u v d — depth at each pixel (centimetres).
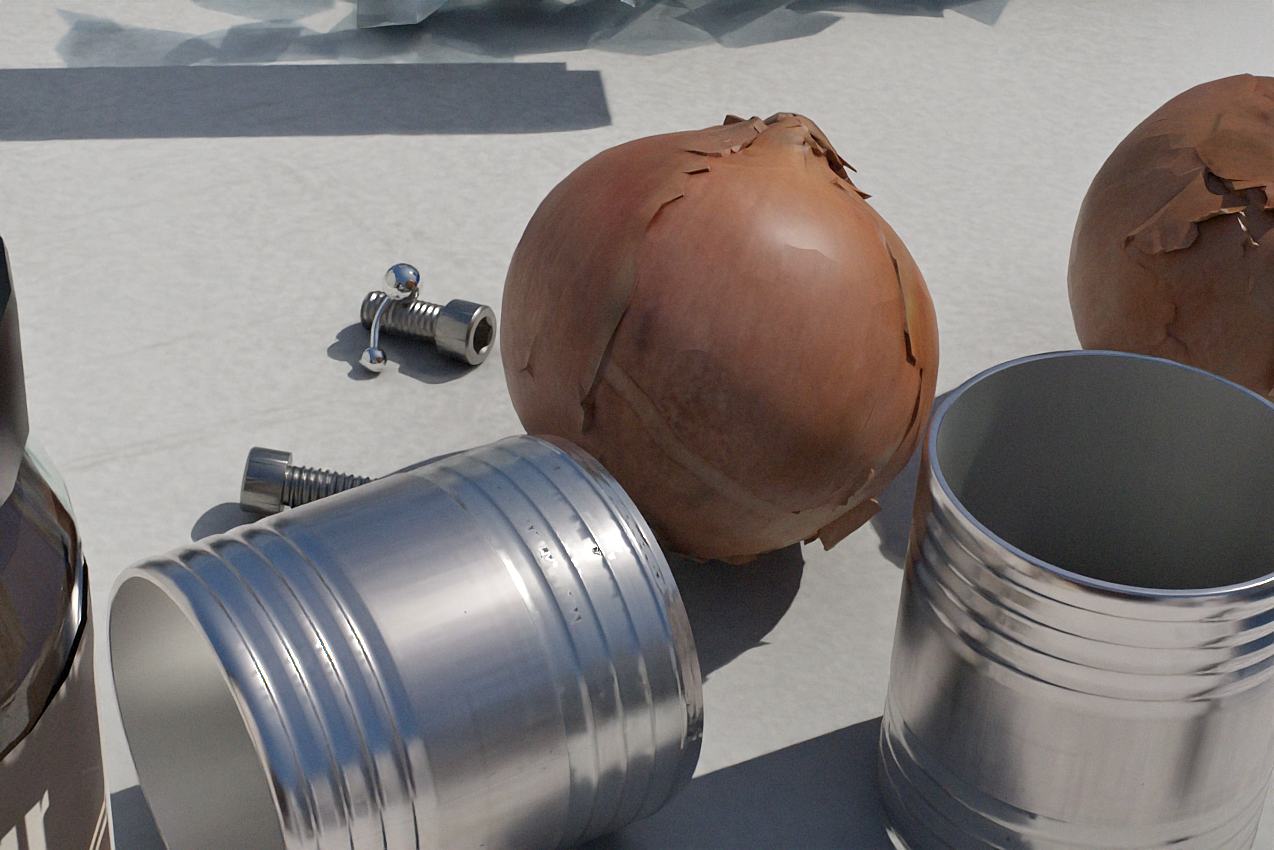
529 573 34.9
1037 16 63.0
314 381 48.4
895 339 40.7
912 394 41.2
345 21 60.7
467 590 34.4
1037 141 57.8
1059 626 34.5
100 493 45.2
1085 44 61.9
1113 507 40.2
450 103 57.6
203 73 58.2
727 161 41.0
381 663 33.6
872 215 41.8
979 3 63.4
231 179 54.4
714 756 40.6
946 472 38.2
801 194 40.7
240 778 38.3
